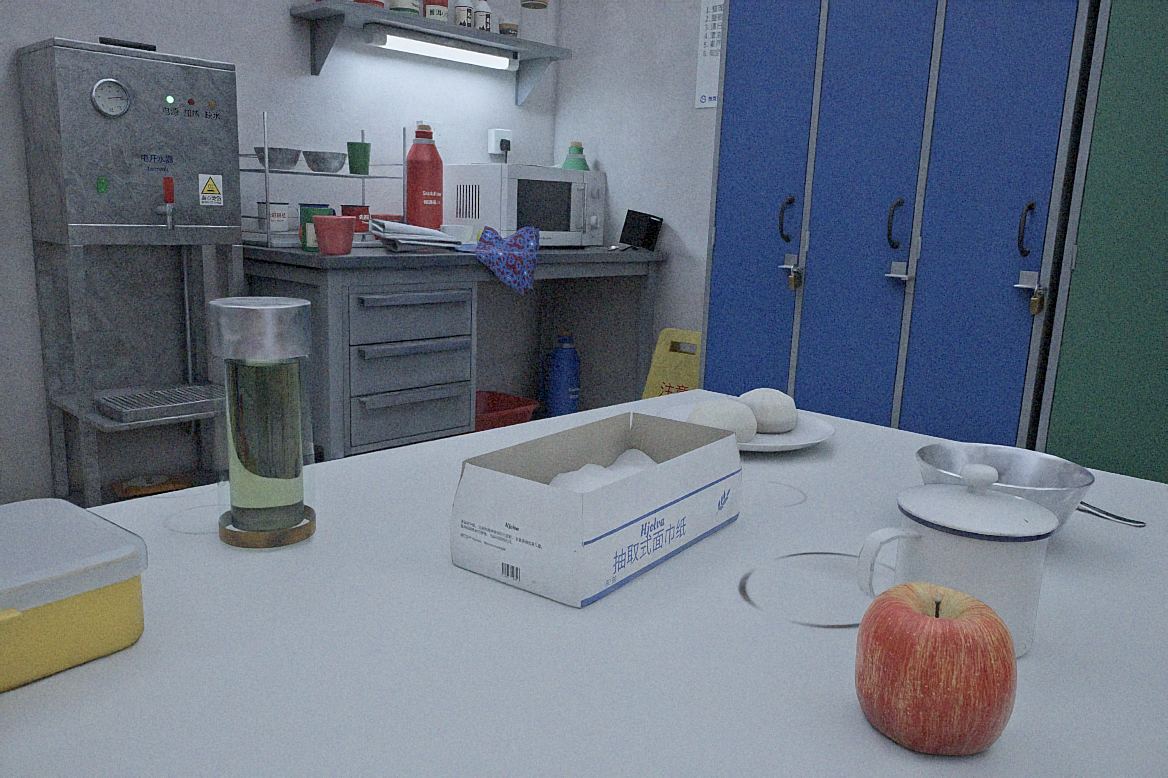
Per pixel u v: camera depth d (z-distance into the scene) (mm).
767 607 578
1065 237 1936
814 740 433
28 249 2264
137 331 2469
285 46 2659
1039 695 483
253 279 2605
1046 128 1873
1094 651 535
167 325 2525
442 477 825
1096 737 445
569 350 3273
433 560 633
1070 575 651
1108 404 1854
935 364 2096
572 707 453
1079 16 1807
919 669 409
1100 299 1841
